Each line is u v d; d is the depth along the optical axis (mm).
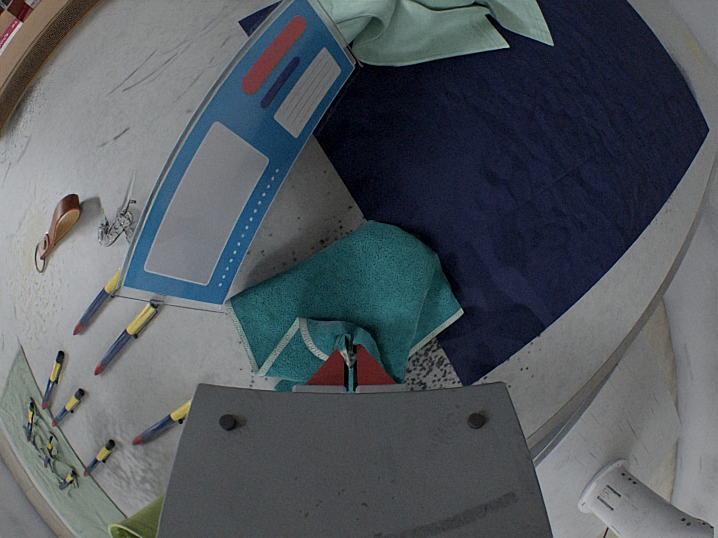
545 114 208
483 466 77
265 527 60
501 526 58
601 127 208
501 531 56
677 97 211
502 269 206
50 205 206
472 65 208
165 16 209
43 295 204
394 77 207
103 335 205
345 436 89
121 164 207
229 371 205
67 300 205
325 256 190
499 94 208
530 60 208
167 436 204
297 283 192
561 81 208
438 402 100
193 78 208
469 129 207
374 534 60
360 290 192
